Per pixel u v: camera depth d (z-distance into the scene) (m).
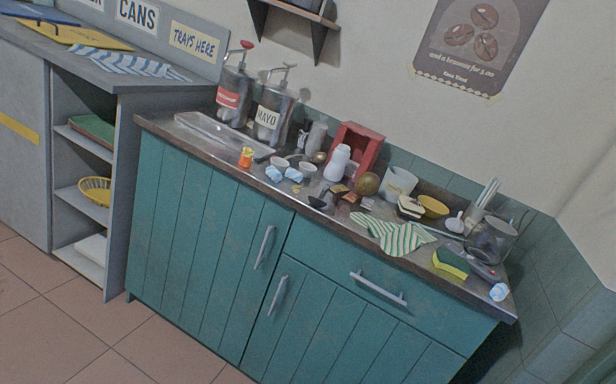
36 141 1.241
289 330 1.117
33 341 1.212
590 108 0.985
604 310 0.742
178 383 1.255
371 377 1.042
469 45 1.052
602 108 0.975
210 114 1.293
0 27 1.100
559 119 1.022
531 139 1.065
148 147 1.114
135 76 1.133
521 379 0.865
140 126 1.158
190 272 1.222
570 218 1.006
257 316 1.173
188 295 1.264
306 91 1.305
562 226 1.027
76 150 1.336
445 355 0.918
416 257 0.866
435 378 0.953
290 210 0.972
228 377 1.339
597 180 0.967
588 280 0.790
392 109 1.201
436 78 1.115
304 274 1.022
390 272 0.907
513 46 1.010
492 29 1.017
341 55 1.213
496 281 0.871
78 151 1.346
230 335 1.240
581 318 0.766
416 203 1.072
